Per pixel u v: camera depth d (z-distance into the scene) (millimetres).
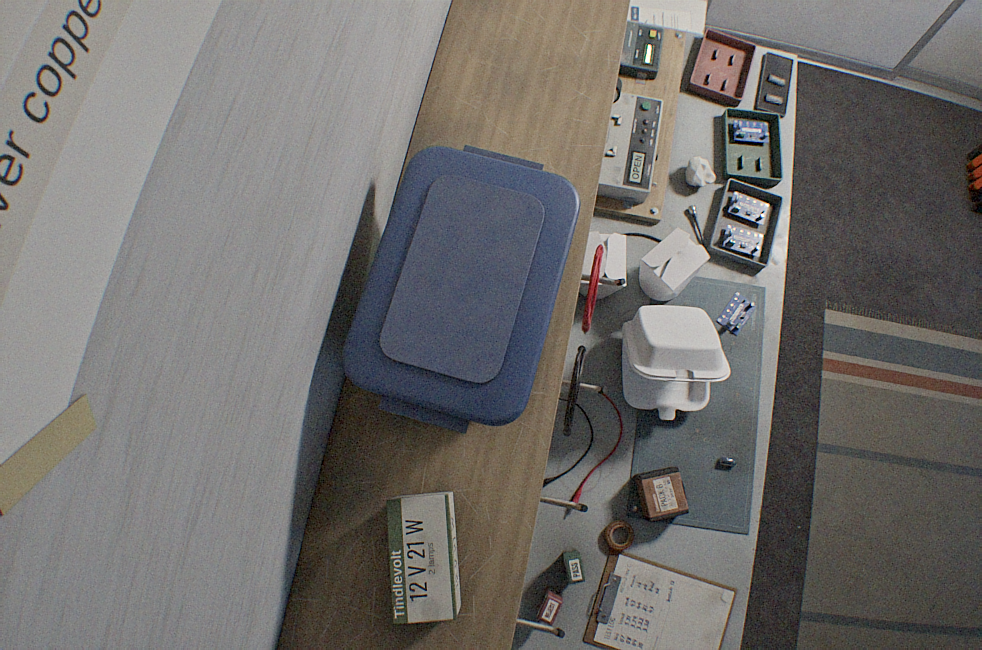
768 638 1678
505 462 549
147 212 246
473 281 490
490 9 672
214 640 384
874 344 1883
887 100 2113
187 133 262
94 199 212
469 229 501
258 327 375
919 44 1914
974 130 2083
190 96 257
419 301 487
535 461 549
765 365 990
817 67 2149
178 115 252
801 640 1670
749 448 956
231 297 334
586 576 915
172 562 316
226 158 299
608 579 910
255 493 416
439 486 545
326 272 472
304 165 393
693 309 931
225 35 272
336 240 480
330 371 528
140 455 273
